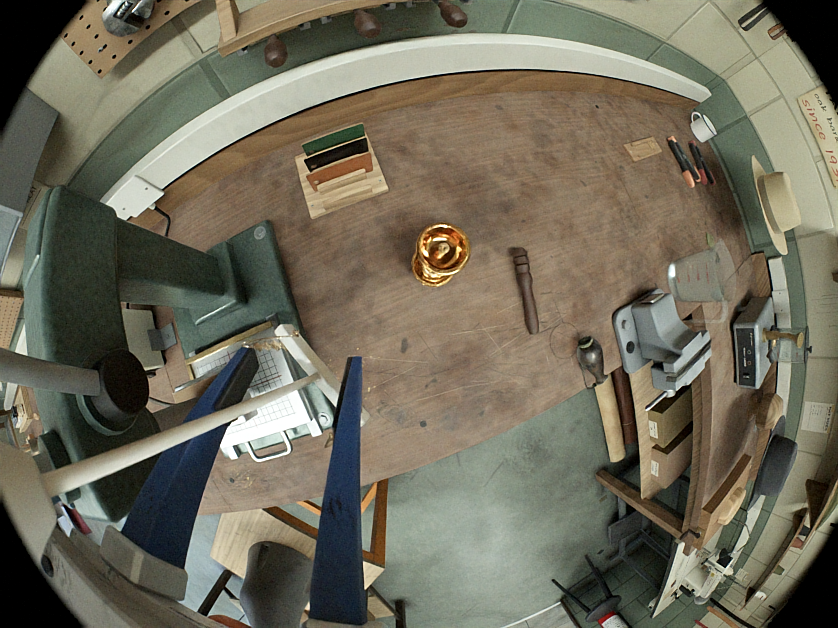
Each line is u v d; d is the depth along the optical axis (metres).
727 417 0.511
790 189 0.202
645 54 0.323
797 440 0.298
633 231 0.476
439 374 0.430
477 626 1.282
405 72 0.334
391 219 0.431
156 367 0.349
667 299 0.402
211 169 0.363
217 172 0.379
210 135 0.282
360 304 0.423
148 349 0.337
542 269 0.451
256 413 0.296
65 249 0.075
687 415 0.894
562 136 0.468
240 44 0.144
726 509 0.438
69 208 0.075
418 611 1.251
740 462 0.514
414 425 0.425
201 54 0.163
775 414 0.380
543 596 1.336
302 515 1.222
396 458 0.420
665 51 0.288
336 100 0.359
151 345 0.346
